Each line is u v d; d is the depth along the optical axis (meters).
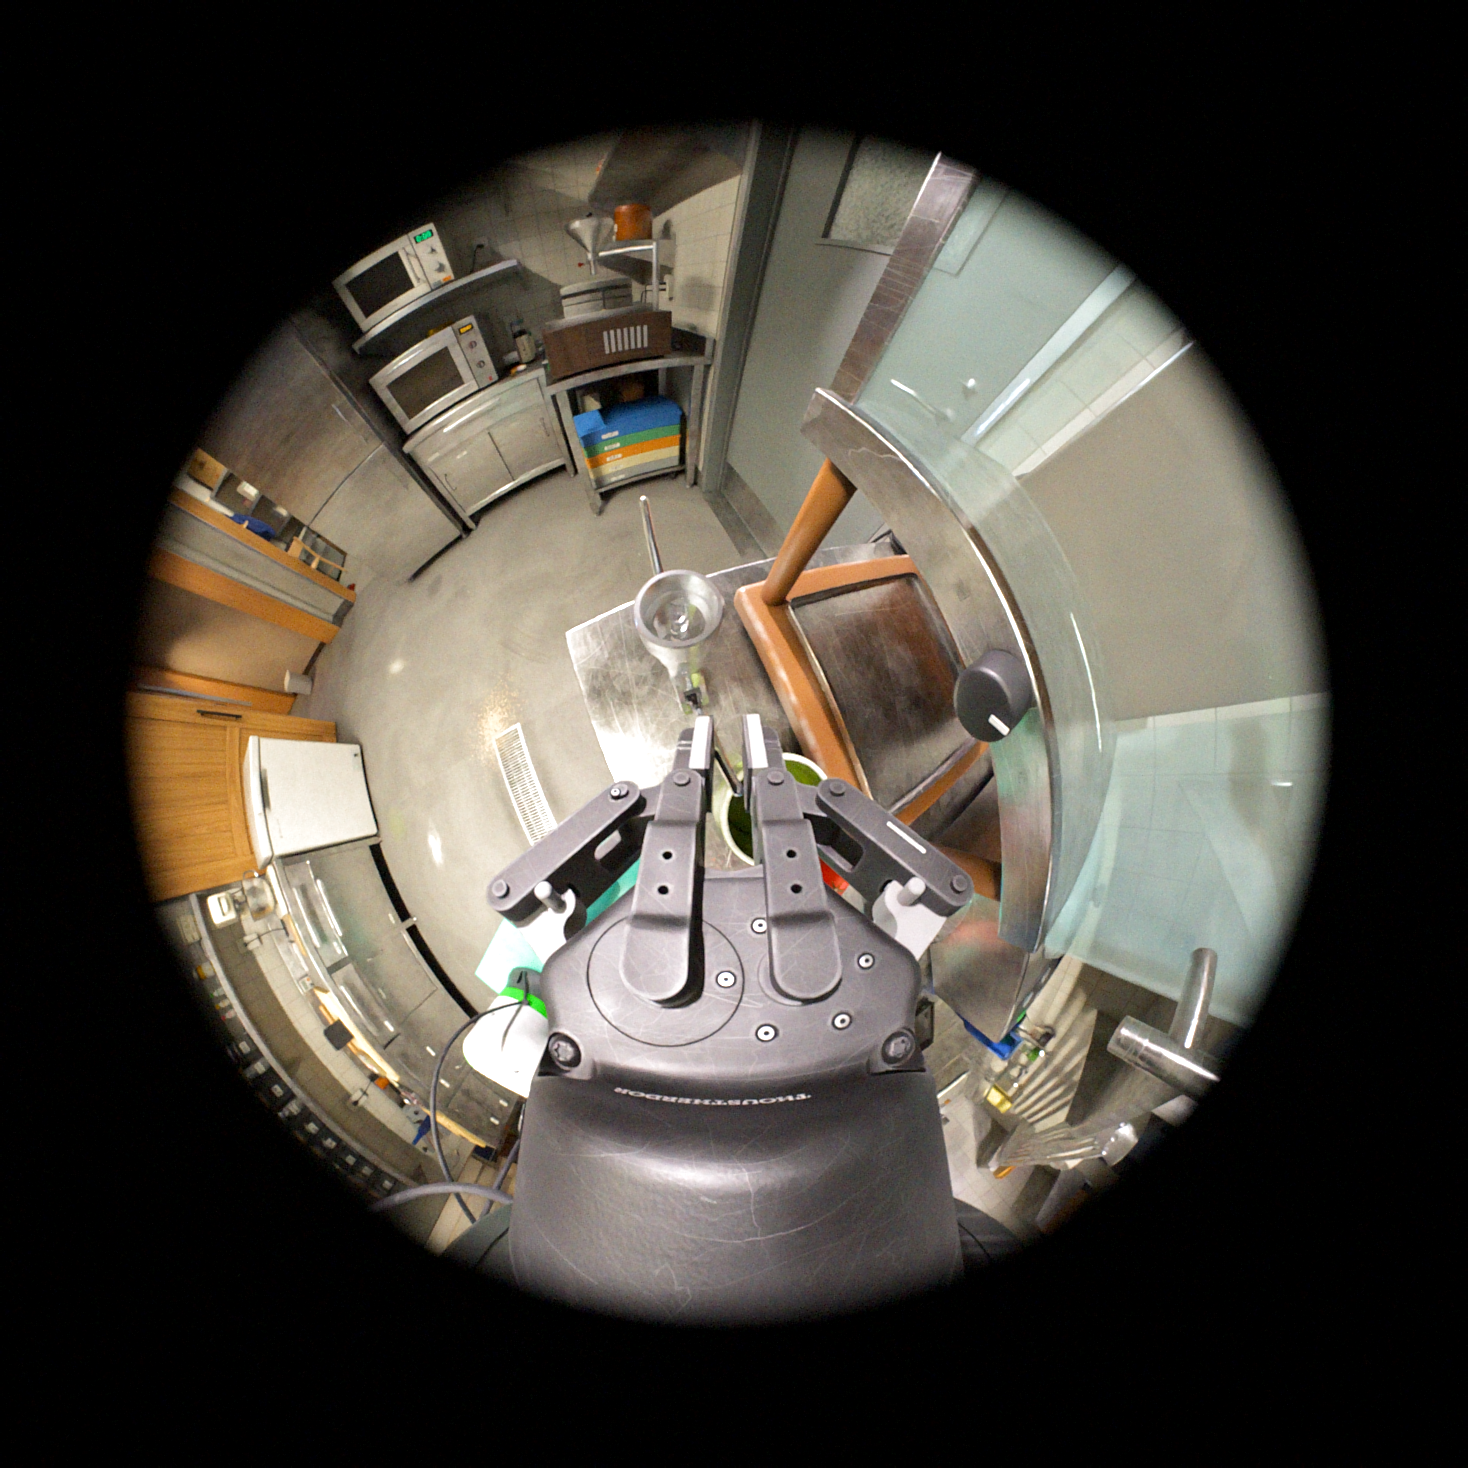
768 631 0.260
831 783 0.083
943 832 0.317
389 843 0.753
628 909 0.052
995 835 0.222
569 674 1.040
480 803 0.924
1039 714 0.054
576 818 0.073
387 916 0.505
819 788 0.084
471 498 0.798
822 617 0.267
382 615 0.853
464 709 0.950
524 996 0.254
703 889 0.058
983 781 0.338
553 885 0.057
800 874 0.055
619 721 0.279
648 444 0.867
